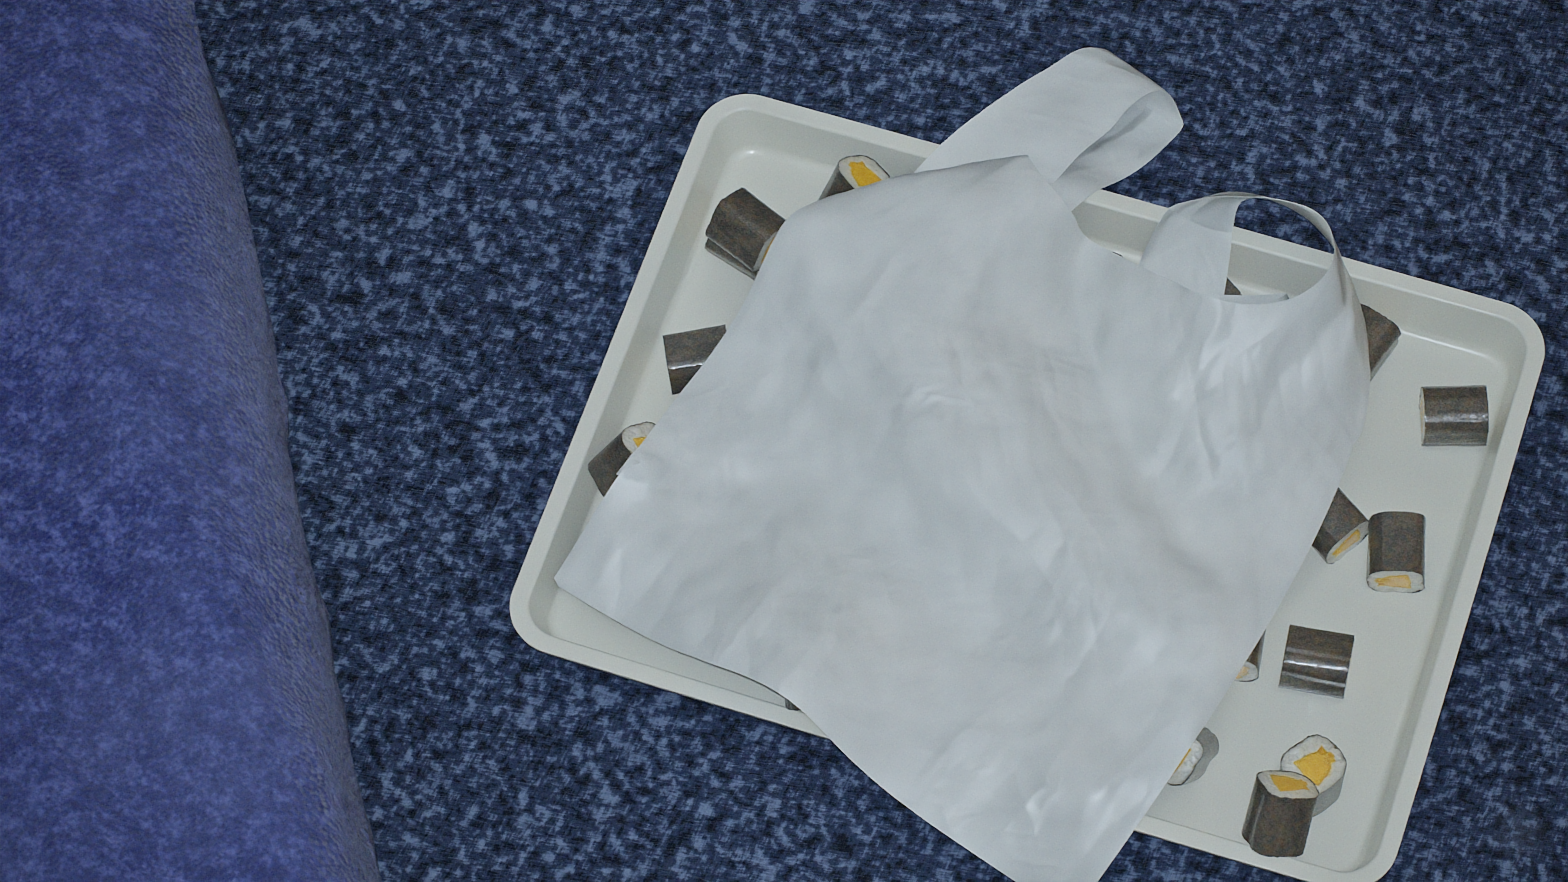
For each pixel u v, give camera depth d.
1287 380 2.024
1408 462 2.054
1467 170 2.122
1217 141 2.136
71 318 1.393
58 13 1.448
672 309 2.109
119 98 1.435
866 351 2.028
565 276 2.121
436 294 2.121
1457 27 2.157
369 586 2.055
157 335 1.394
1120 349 2.045
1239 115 2.142
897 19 2.175
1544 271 2.096
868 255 2.042
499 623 2.043
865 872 1.980
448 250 2.131
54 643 1.348
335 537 2.067
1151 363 2.036
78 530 1.364
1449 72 2.146
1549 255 2.099
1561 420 2.060
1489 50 2.151
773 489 2.034
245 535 1.370
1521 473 2.050
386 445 2.086
